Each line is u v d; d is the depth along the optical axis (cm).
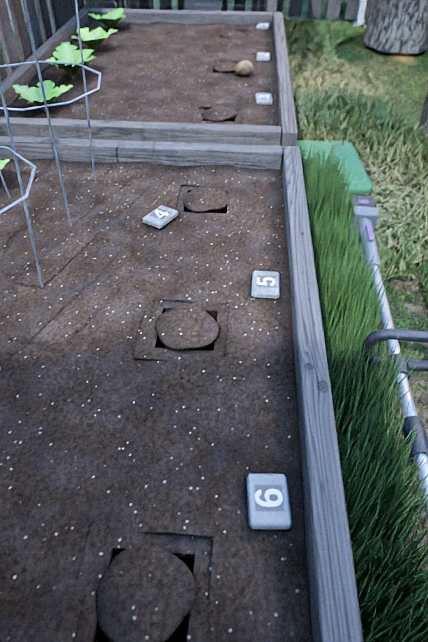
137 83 148.5
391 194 183.4
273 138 115.9
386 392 94.4
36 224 93.4
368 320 112.1
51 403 63.5
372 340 96.2
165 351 70.2
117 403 63.0
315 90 260.9
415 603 68.2
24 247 87.7
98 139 119.2
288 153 106.7
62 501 54.0
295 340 69.3
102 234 90.5
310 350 65.1
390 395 101.5
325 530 48.0
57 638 44.4
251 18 196.2
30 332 72.4
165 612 45.5
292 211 89.8
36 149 110.7
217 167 109.1
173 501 53.8
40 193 101.9
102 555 50.1
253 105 135.6
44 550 50.2
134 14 198.2
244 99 139.1
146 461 57.3
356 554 75.2
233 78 150.9
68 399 64.0
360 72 266.7
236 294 78.7
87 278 81.7
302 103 230.3
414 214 166.6
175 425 61.2
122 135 118.1
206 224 92.7
